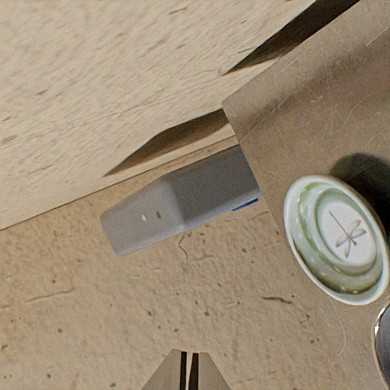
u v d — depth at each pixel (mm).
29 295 1002
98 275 1053
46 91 363
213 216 718
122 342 1046
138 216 769
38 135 465
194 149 1143
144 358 1055
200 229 1147
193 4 327
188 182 709
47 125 447
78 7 264
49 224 1038
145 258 1093
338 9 503
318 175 443
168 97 546
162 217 717
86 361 1016
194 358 218
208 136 1026
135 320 1063
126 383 1035
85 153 641
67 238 1045
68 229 1049
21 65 302
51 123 446
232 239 1170
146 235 770
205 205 712
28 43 278
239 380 1116
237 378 1116
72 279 1034
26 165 561
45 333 999
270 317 1168
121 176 1032
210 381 207
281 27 474
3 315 980
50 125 451
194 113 707
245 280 1163
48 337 1000
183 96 573
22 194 727
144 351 1058
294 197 478
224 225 1169
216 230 1160
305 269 492
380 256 440
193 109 675
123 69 391
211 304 1125
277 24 459
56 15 261
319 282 486
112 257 1070
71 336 1015
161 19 328
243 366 1125
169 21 337
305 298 1207
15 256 1006
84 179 850
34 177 646
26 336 987
